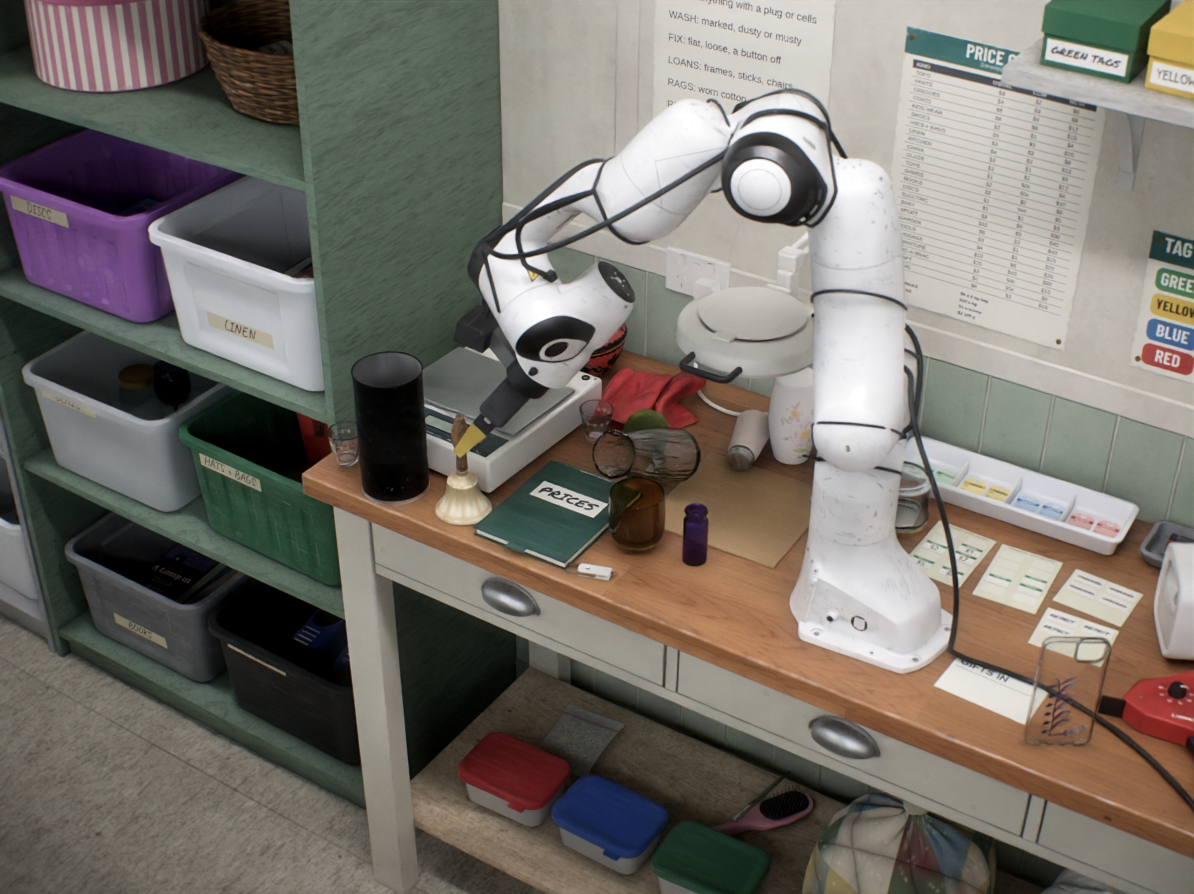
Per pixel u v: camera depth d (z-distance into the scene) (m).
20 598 3.487
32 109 2.644
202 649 3.219
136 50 2.643
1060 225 2.250
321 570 2.847
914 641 2.099
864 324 1.908
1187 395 2.264
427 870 2.971
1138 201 2.173
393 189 2.514
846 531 2.069
